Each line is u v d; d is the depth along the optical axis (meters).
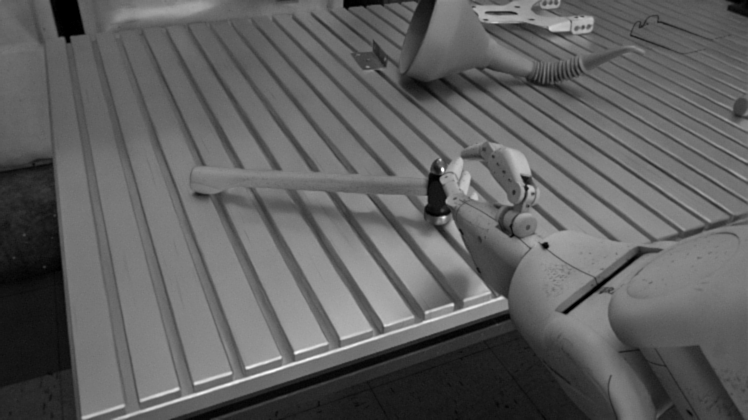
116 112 0.838
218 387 0.486
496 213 0.449
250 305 0.544
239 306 0.543
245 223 0.643
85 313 0.527
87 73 0.938
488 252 0.453
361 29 1.152
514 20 1.181
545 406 1.344
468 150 0.492
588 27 1.223
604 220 0.675
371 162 0.755
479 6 1.245
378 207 0.698
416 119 0.856
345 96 0.908
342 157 0.769
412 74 0.922
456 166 0.552
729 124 0.898
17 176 1.559
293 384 0.551
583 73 0.938
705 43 1.178
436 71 0.903
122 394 0.461
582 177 0.748
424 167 0.752
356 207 0.675
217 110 0.853
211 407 0.508
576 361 0.330
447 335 0.608
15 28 1.421
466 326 0.601
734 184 0.750
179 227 0.632
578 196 0.713
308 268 0.589
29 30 1.435
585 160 0.785
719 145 0.833
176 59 0.997
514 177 0.437
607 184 0.737
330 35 1.119
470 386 1.381
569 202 0.707
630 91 0.970
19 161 1.569
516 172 0.437
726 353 0.241
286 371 0.509
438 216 0.647
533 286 0.388
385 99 0.907
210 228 0.633
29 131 1.541
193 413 0.503
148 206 0.660
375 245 0.622
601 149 0.811
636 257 0.384
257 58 1.046
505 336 1.511
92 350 0.494
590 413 0.358
